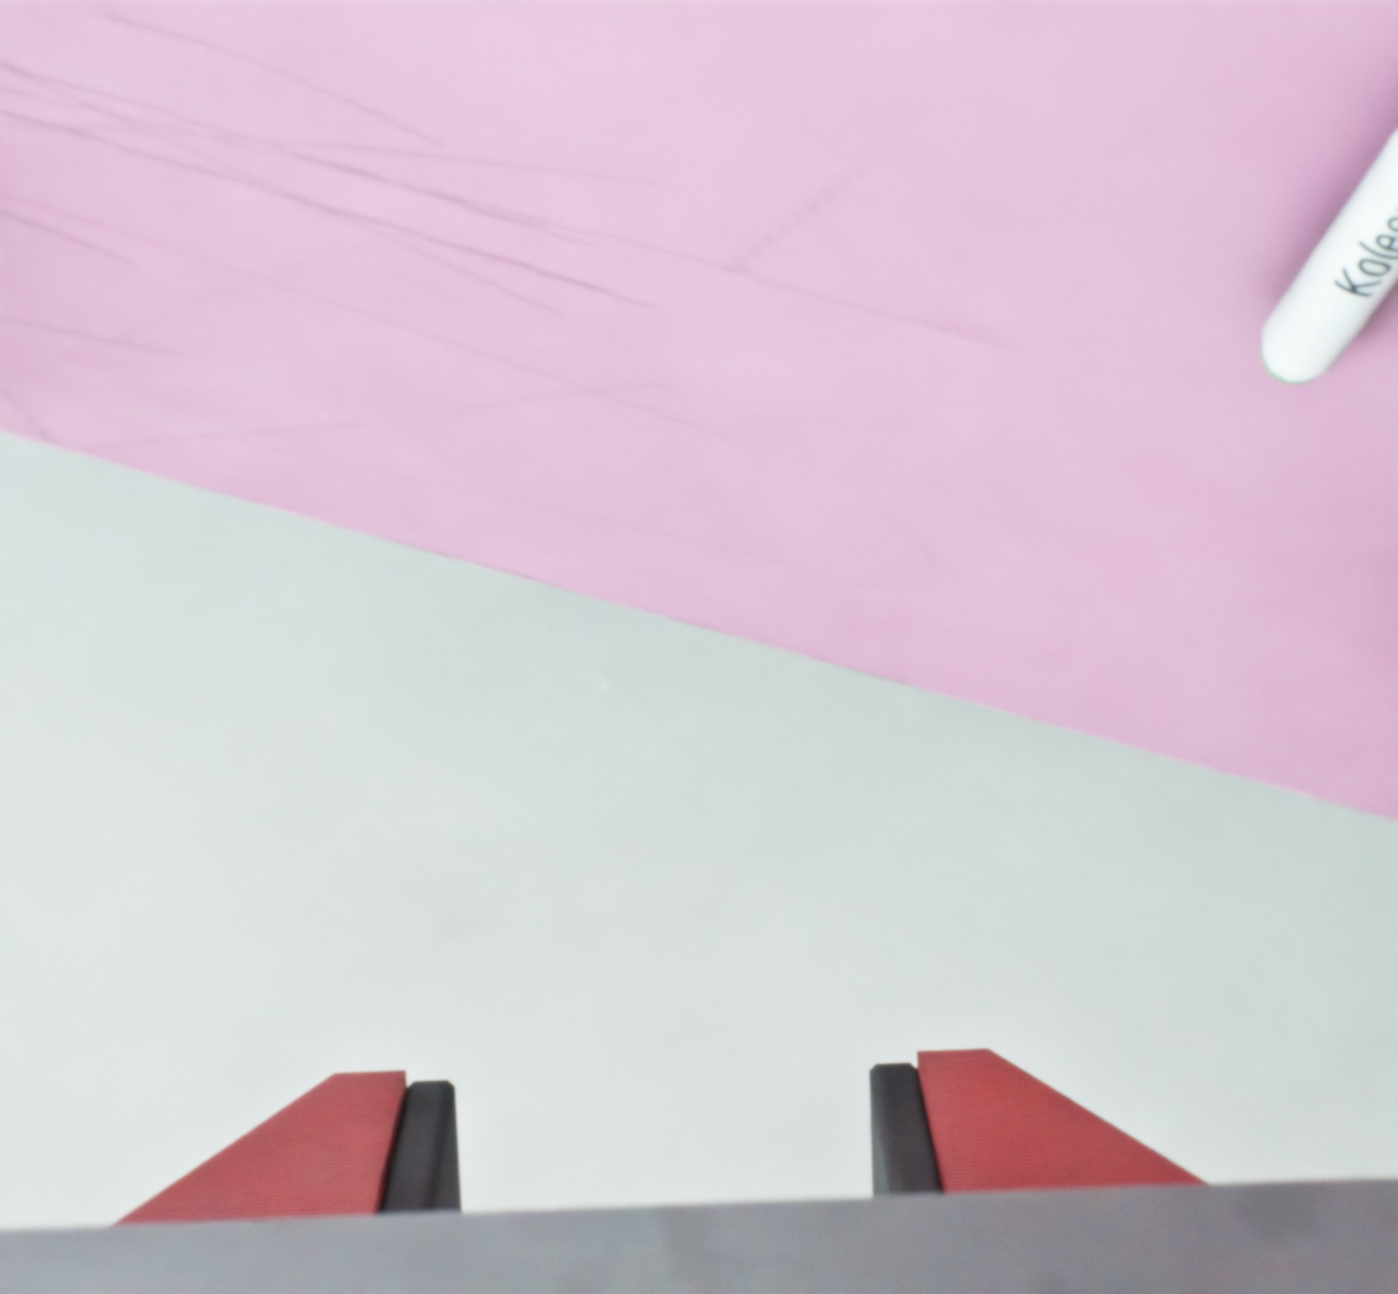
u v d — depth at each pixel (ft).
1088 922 1.906
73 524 1.967
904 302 1.401
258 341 1.585
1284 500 1.460
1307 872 1.928
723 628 1.725
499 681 1.943
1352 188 1.247
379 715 1.930
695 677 1.953
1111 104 1.241
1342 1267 0.199
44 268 1.578
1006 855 1.920
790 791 1.927
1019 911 1.906
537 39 1.303
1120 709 1.685
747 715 1.945
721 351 1.477
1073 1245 0.203
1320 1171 1.855
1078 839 1.927
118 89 1.419
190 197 1.483
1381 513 1.448
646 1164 1.832
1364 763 1.665
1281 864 1.929
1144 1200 0.210
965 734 1.949
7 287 1.605
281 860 1.890
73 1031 1.842
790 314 1.434
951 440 1.492
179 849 1.889
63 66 1.414
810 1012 1.874
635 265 1.432
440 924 1.881
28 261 1.576
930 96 1.267
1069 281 1.353
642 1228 0.208
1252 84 1.208
